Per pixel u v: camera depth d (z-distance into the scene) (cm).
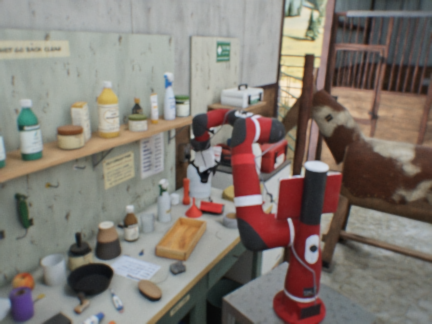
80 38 150.8
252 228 131.9
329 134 306.2
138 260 161.7
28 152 123.5
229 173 243.6
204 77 238.0
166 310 137.6
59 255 147.7
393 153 281.5
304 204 128.8
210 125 175.5
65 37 144.7
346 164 296.4
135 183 198.3
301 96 263.8
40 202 149.1
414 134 482.1
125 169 189.3
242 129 137.5
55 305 133.5
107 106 151.0
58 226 159.2
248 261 255.7
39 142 125.9
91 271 150.3
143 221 196.1
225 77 262.0
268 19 311.3
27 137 122.0
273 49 332.9
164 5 194.4
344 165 297.8
